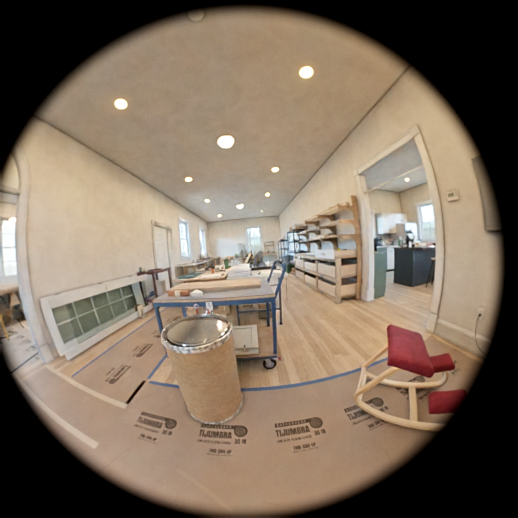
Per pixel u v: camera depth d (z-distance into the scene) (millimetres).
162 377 1085
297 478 302
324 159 2936
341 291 2500
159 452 426
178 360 644
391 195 4369
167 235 4652
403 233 3866
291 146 2532
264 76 1051
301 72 956
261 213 8435
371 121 1363
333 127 1851
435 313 942
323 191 3468
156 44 485
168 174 3146
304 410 719
